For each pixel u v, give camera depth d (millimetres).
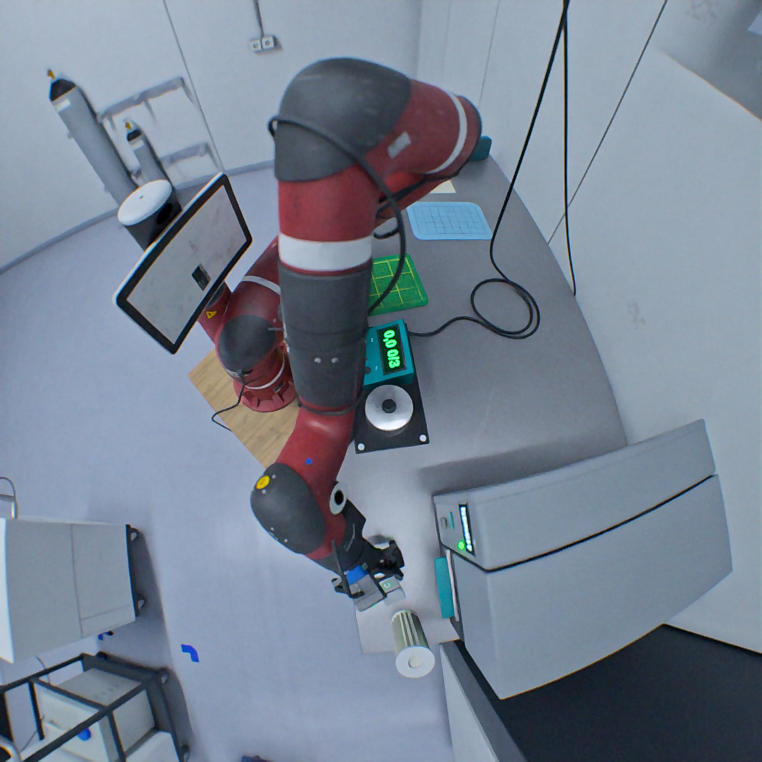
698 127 291
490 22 739
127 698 678
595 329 785
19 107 1008
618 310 676
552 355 722
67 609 677
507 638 262
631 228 563
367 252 282
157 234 341
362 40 1501
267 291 515
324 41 1474
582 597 273
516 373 705
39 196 1768
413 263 822
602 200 631
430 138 234
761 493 283
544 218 919
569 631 257
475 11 784
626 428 688
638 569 277
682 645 346
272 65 1578
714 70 205
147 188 309
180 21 1063
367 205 244
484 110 1069
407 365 636
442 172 307
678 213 416
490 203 933
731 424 364
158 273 360
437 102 219
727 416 374
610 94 455
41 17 605
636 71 355
